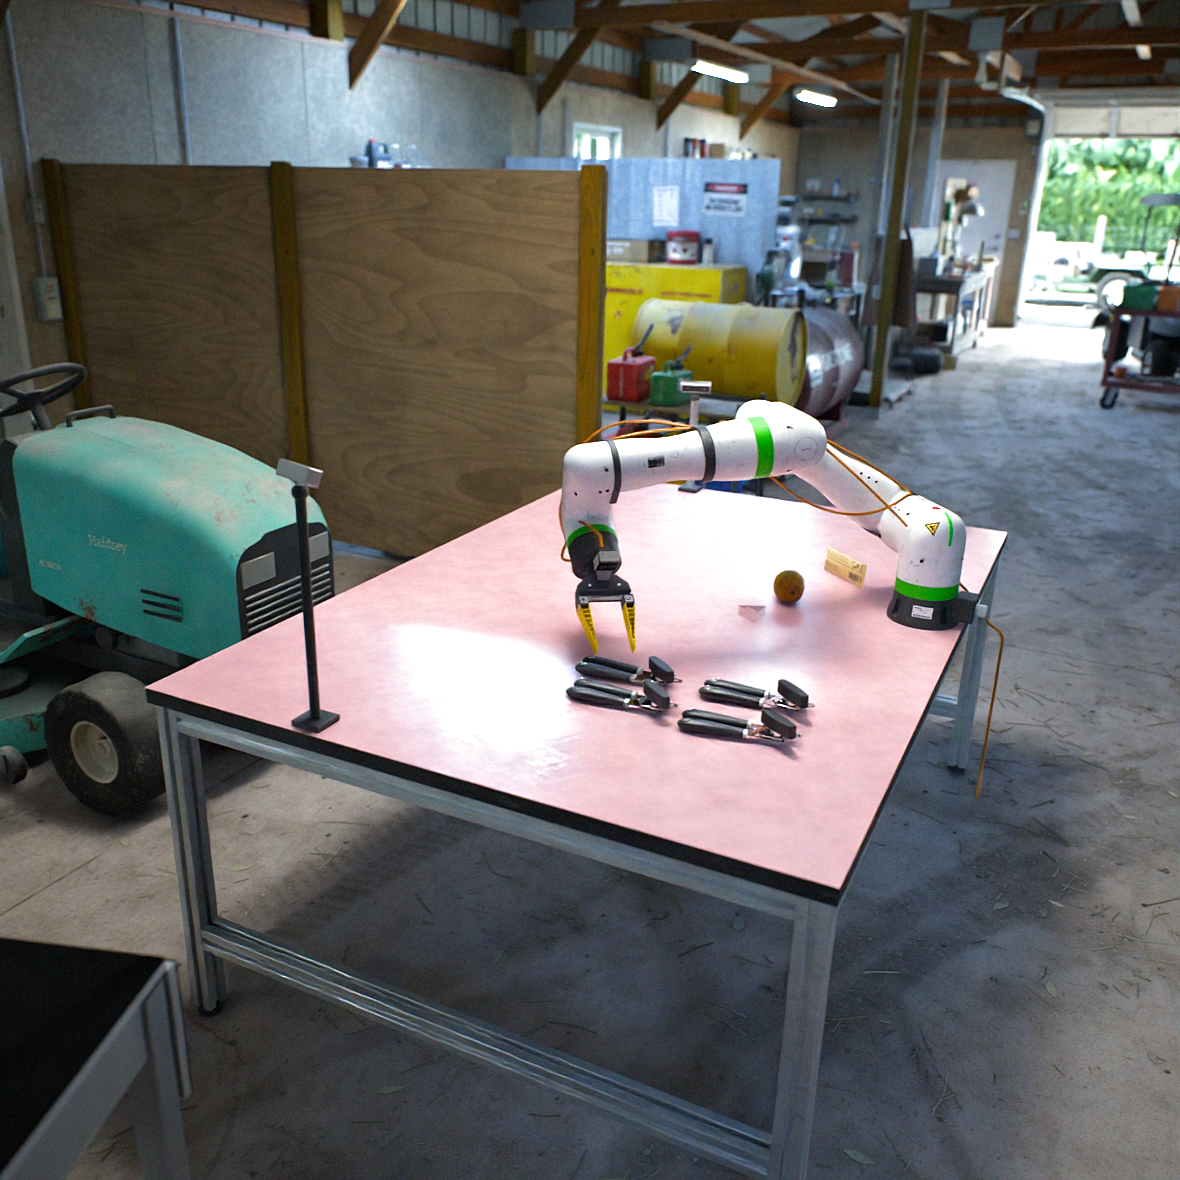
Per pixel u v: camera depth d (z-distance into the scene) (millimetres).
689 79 10834
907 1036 2257
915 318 8207
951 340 11166
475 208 4282
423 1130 2008
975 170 14253
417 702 1987
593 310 4133
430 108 7828
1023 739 3506
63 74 5284
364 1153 1957
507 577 2633
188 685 2035
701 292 7811
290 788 3130
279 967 2105
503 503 4630
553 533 2976
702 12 8204
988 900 2699
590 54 10081
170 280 5144
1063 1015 2325
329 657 2168
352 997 2032
